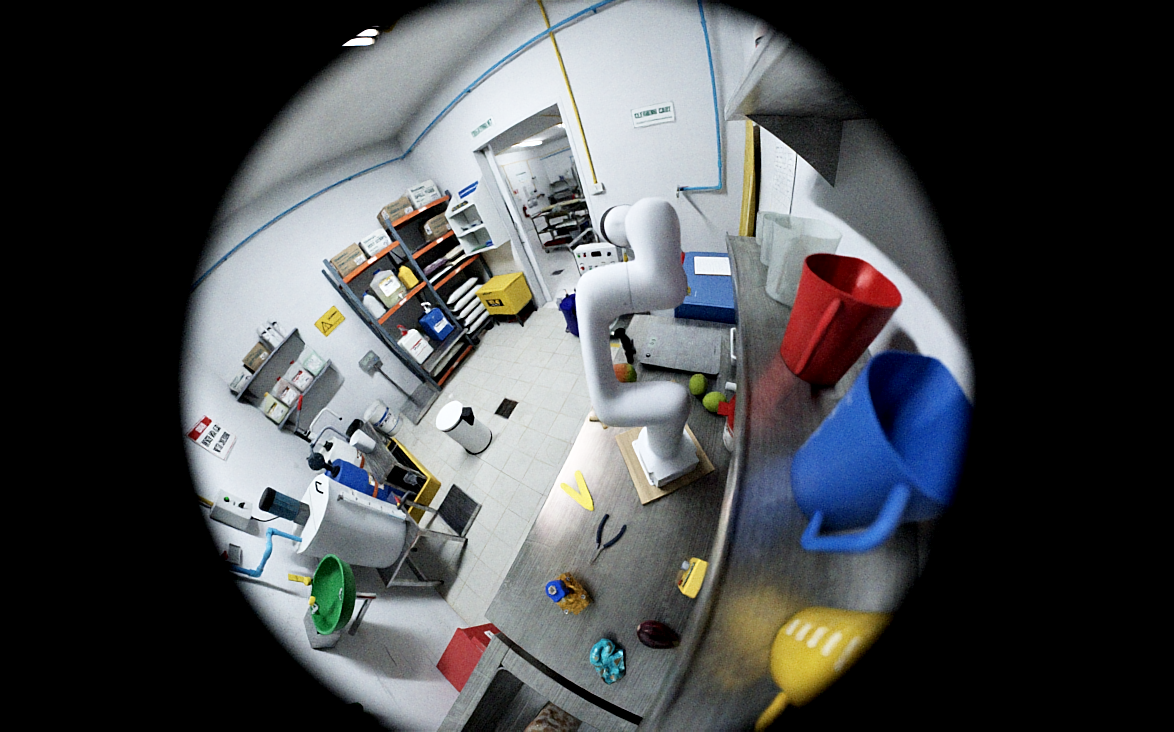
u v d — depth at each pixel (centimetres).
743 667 8.2
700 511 44.9
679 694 8.3
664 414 34.8
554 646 32.6
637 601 36.2
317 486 65.2
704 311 83.6
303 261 126.5
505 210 214.7
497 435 185.3
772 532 14.7
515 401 205.1
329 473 108.7
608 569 42.5
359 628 44.6
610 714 20.0
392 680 32.2
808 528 11.4
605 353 35.7
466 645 56.6
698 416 60.6
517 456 166.8
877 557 8.3
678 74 70.4
